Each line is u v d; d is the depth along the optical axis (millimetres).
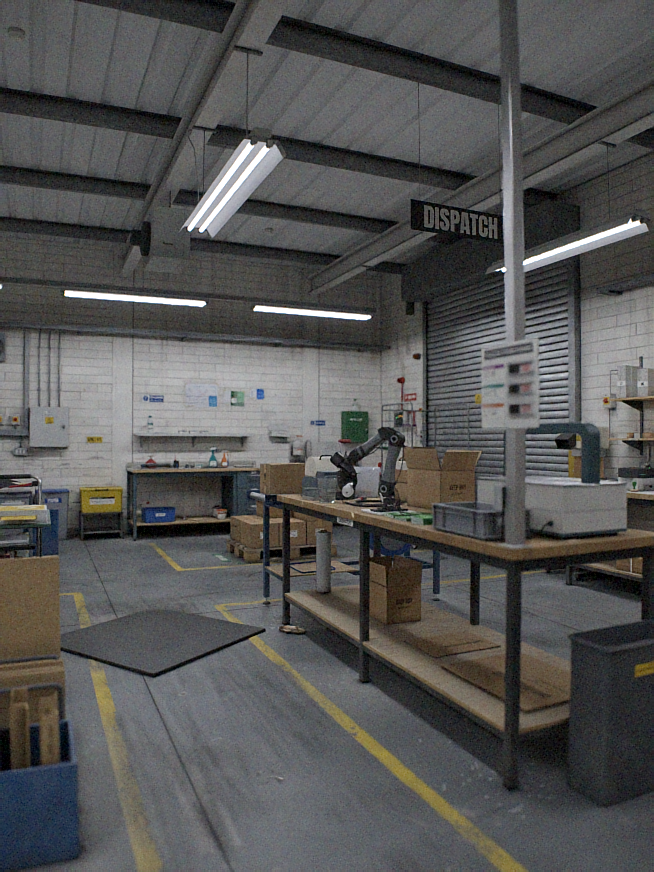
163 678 3359
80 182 6146
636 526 5720
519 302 2263
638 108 4280
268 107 4868
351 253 8294
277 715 2913
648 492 4904
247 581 5712
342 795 2237
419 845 1943
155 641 3920
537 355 2134
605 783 2128
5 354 7943
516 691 2263
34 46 4060
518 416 2219
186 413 8855
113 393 8463
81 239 8171
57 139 5343
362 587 3313
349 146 5575
